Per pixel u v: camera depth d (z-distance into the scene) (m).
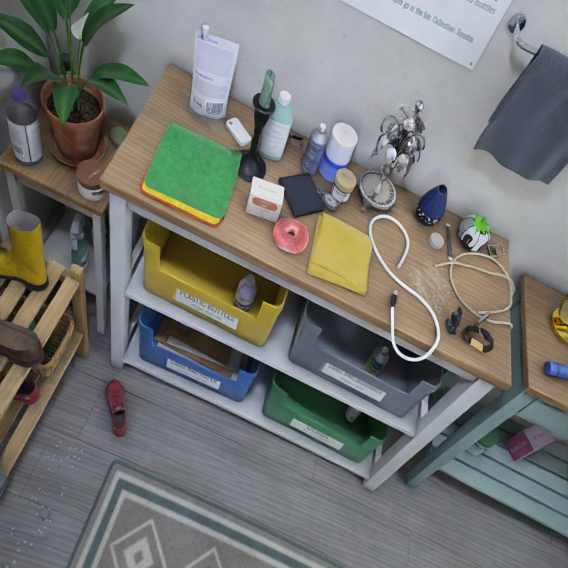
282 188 1.273
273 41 1.328
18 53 1.235
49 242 1.795
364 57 1.287
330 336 1.650
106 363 1.854
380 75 1.306
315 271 1.247
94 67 1.547
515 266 1.584
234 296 1.615
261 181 1.263
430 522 1.934
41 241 1.350
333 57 1.309
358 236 1.307
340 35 1.269
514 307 1.600
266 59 1.365
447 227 1.466
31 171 1.420
